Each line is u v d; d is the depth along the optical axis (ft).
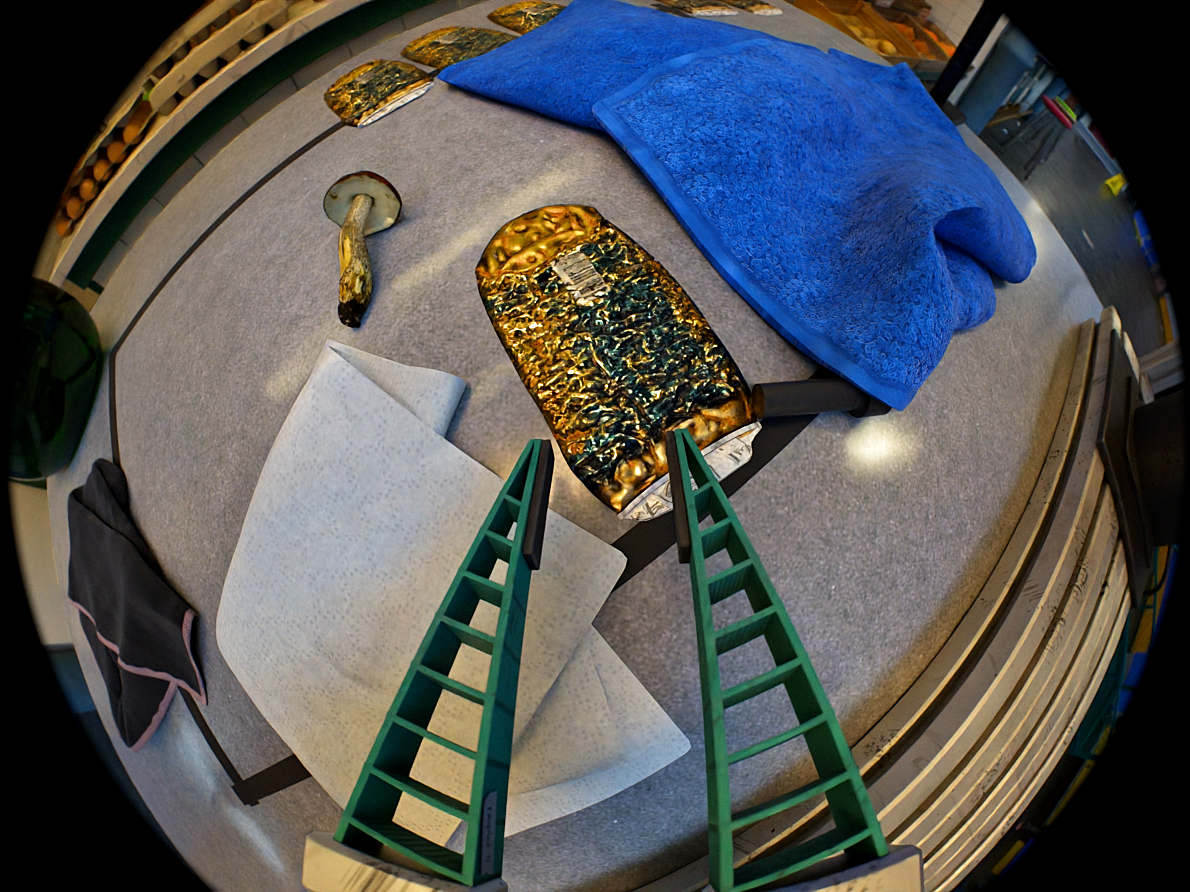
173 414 0.454
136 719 0.274
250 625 0.319
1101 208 5.792
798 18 0.745
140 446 0.442
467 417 0.449
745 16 0.712
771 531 0.423
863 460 0.438
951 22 2.066
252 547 0.340
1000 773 0.217
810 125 0.457
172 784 0.292
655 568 0.416
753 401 0.438
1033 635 0.258
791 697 0.177
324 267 0.498
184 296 0.506
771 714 0.378
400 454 0.399
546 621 0.373
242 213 0.543
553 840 0.341
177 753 0.318
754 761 0.365
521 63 0.512
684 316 0.463
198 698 0.352
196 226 0.551
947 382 0.461
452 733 0.323
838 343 0.413
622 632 0.402
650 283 0.471
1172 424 0.174
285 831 0.311
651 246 0.495
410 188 0.527
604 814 0.352
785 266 0.476
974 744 0.250
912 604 0.399
